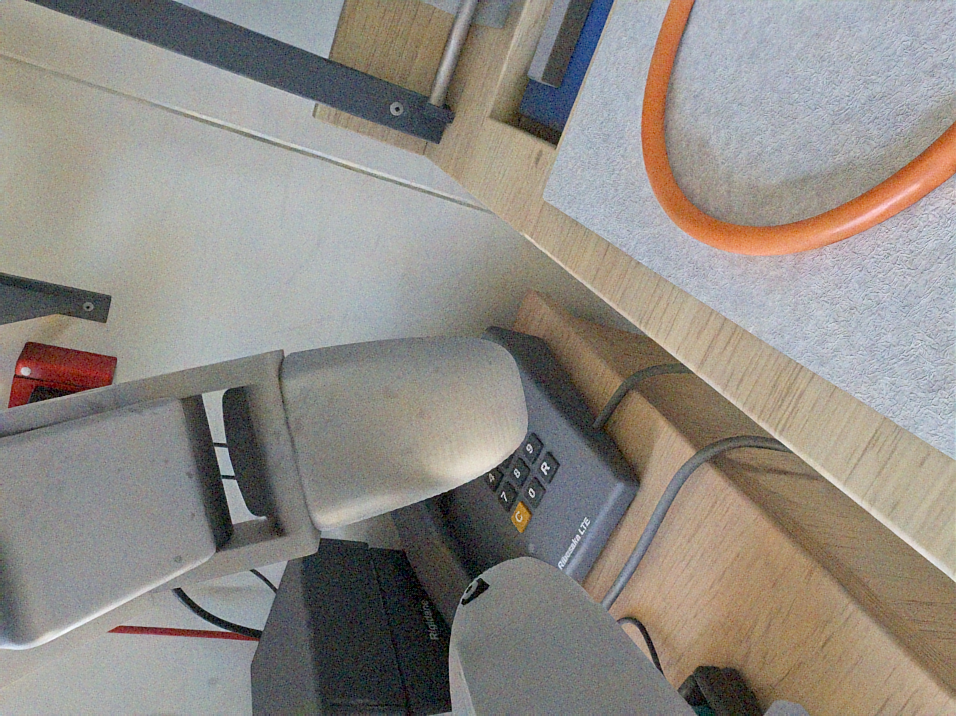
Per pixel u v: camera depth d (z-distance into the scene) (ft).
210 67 1.817
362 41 1.790
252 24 1.806
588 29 1.353
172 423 0.278
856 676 1.061
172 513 0.273
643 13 1.096
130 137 1.828
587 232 1.138
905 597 1.241
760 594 1.237
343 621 1.850
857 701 1.052
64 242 1.883
